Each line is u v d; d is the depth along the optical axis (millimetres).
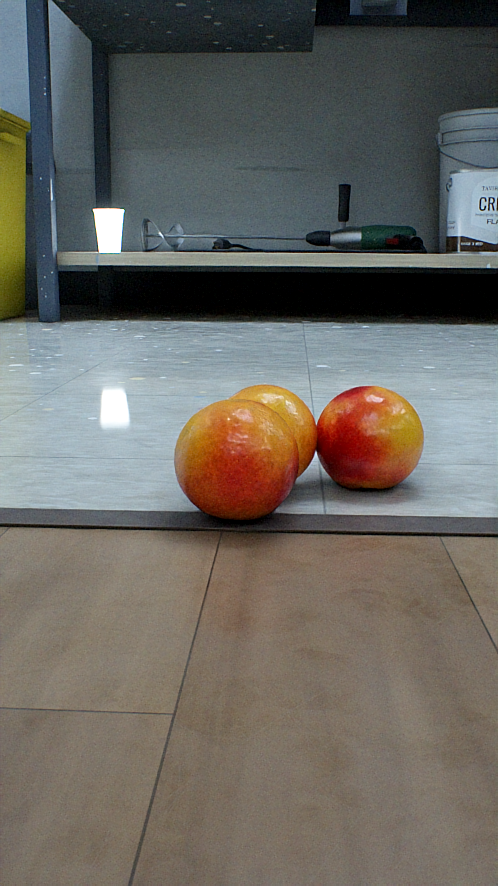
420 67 2445
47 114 1866
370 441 558
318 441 585
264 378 1111
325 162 2516
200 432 490
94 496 572
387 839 238
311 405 917
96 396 966
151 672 333
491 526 507
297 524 509
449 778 266
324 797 256
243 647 355
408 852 232
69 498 567
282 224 2561
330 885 220
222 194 2550
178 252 1947
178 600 402
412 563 452
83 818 246
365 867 227
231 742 285
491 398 969
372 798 256
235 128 2507
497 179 1907
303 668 337
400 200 2529
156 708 306
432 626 375
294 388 1031
